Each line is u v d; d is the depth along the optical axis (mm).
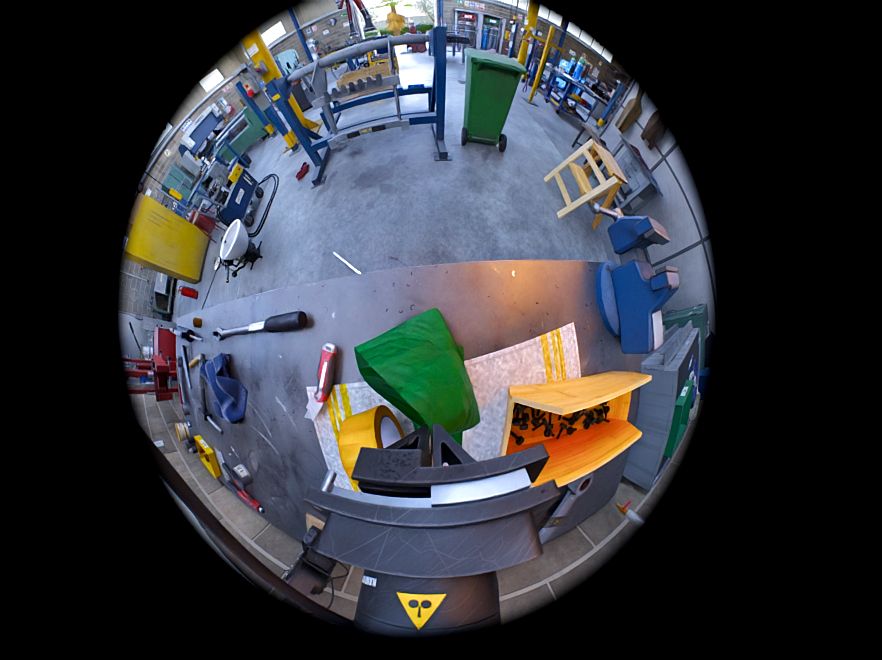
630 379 149
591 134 959
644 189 568
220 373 276
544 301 291
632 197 781
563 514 168
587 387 186
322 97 686
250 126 1616
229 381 278
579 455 153
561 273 297
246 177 1212
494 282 305
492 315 296
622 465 172
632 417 204
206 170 956
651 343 134
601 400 133
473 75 709
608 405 223
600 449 138
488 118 1097
